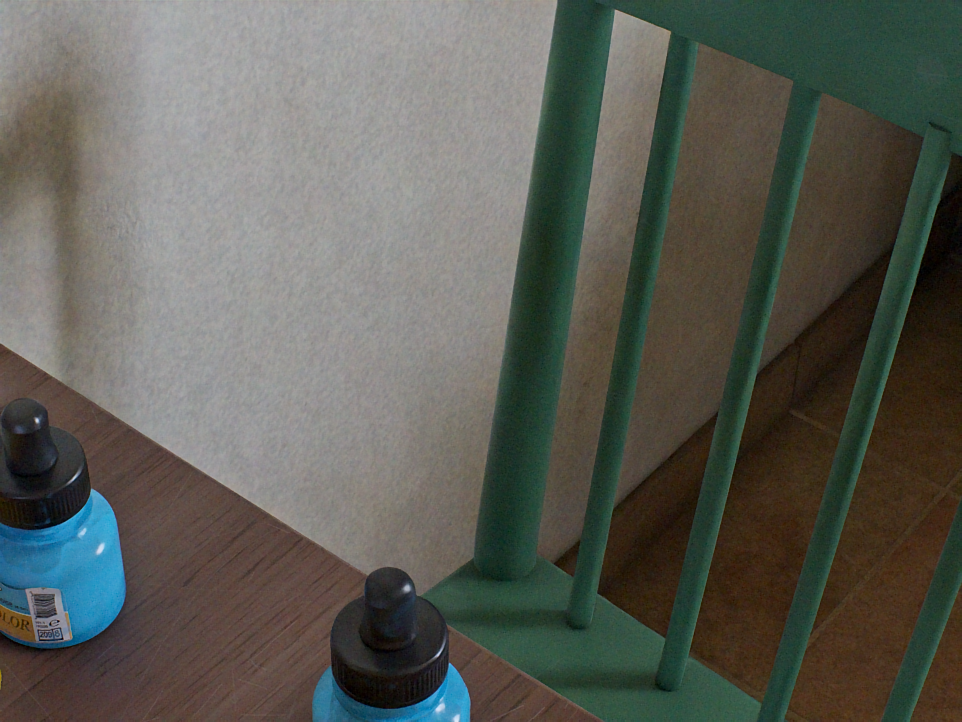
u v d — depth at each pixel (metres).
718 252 1.657
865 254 1.932
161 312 1.105
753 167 1.640
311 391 1.260
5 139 0.951
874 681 1.678
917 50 0.844
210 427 1.190
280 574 0.743
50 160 0.982
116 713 0.693
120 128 1.013
